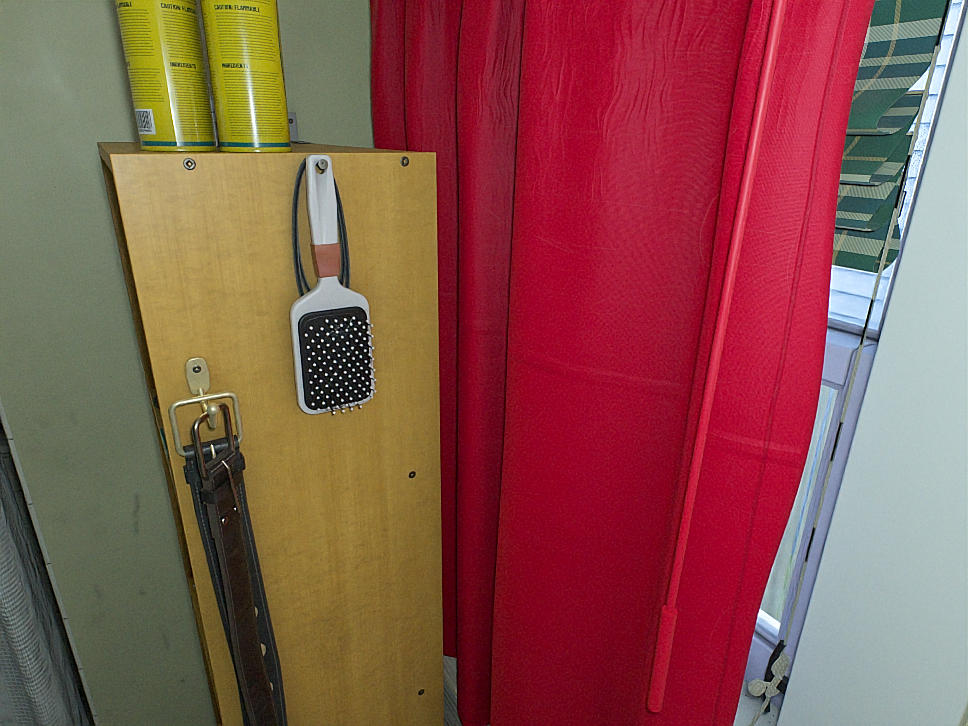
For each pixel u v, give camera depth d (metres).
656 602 0.548
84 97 0.777
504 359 0.687
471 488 0.742
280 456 0.606
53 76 0.754
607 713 0.670
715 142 0.442
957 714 0.404
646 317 0.510
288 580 0.657
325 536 0.664
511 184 0.615
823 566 0.467
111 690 1.051
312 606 0.685
